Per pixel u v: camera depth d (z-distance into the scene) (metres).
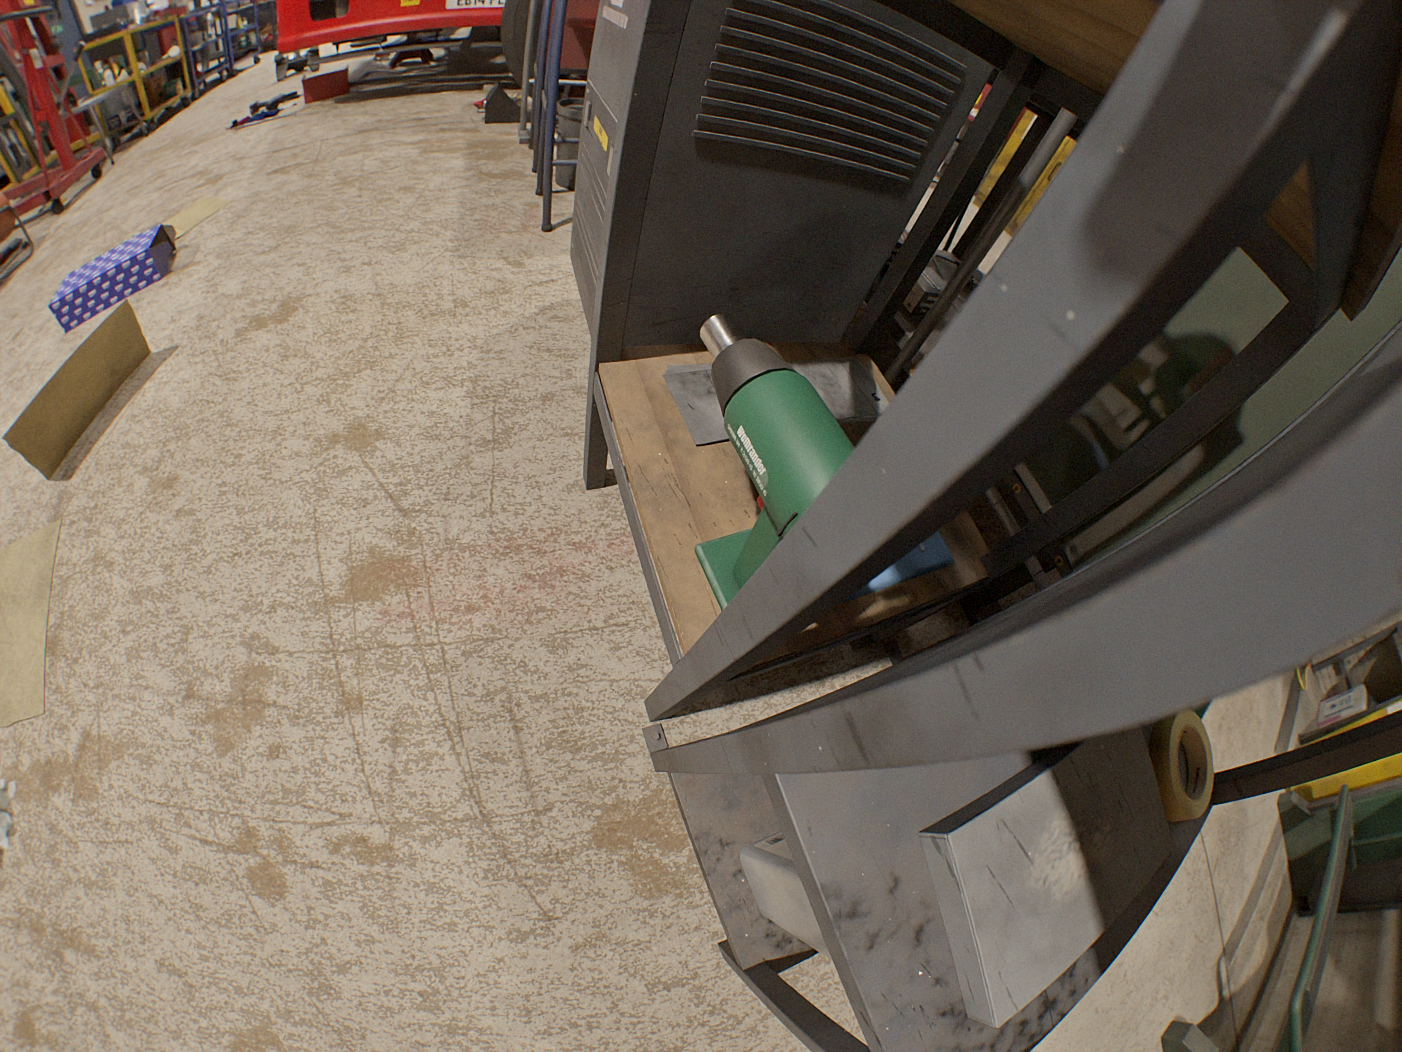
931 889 0.223
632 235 0.456
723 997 0.472
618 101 0.531
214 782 0.412
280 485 0.687
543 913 0.491
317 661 0.572
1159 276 0.066
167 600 0.507
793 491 0.315
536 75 1.217
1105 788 0.252
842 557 0.184
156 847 0.303
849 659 0.814
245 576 0.589
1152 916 0.604
